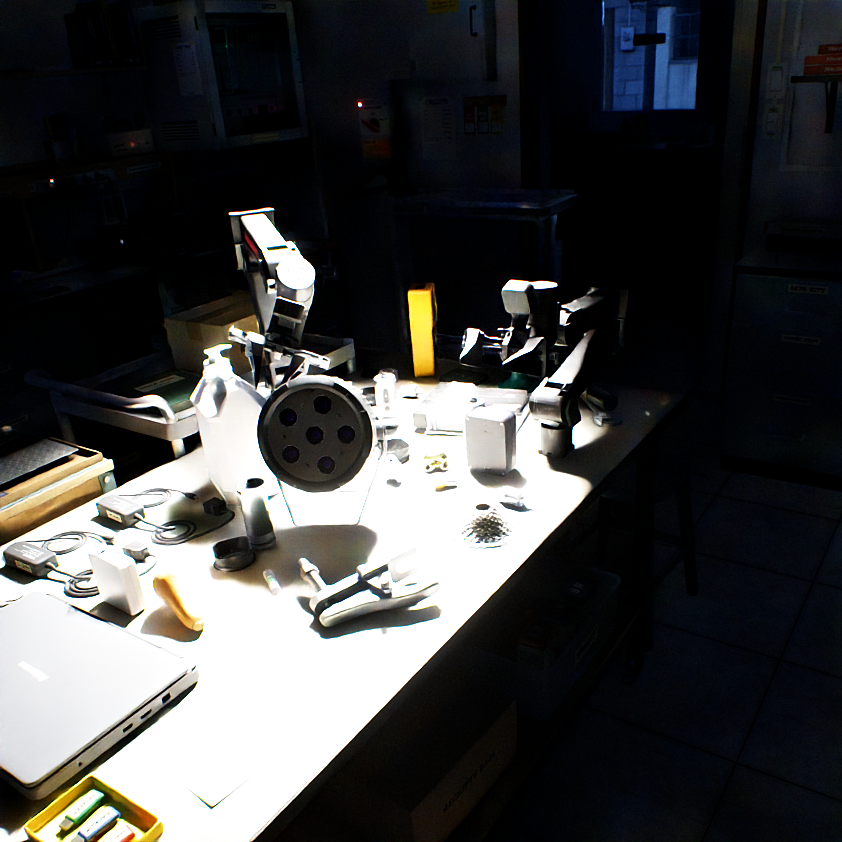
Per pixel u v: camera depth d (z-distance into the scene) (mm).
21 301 2833
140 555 1264
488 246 3837
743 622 2208
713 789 1716
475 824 1422
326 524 1334
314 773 858
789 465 2801
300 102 3927
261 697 967
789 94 2870
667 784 1736
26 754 865
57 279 3130
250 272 1605
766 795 1692
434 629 1063
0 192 3050
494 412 1429
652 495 1815
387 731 1428
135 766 883
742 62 3044
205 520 1374
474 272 3940
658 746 1833
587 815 1679
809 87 2845
